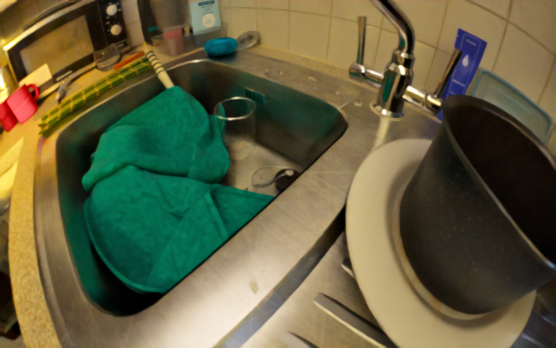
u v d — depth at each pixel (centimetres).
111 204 23.4
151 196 25.7
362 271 12.1
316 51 41.9
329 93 31.3
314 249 14.9
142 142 33.5
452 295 9.1
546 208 8.2
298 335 11.1
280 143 40.5
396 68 22.7
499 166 14.2
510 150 12.6
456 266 8.7
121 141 30.7
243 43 50.7
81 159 31.5
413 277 12.3
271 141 41.9
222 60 42.4
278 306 12.4
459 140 15.7
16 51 24.3
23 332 5.6
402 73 22.4
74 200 20.8
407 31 19.0
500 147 13.5
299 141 37.0
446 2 19.7
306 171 20.2
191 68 44.3
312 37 40.4
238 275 13.4
